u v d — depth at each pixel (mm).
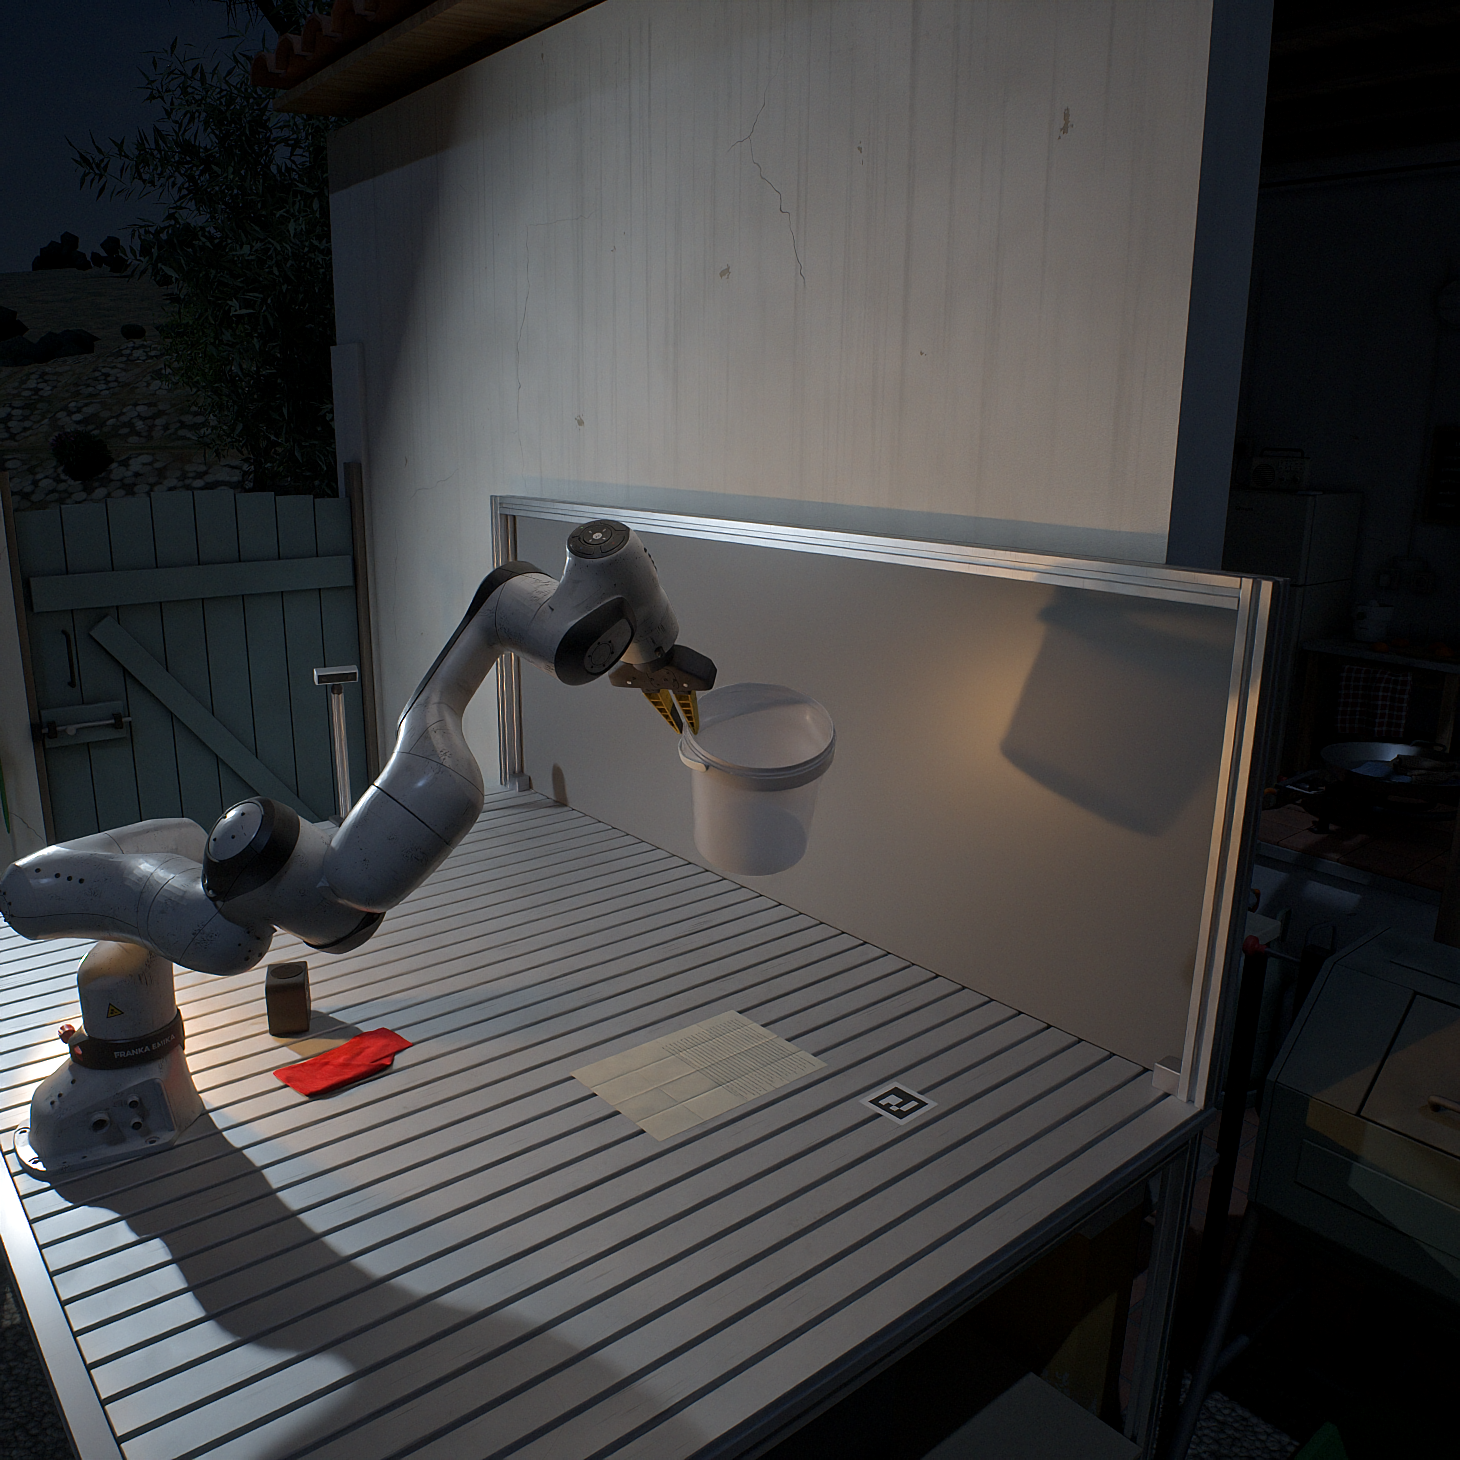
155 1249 1260
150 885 1287
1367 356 4885
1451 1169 1402
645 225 2300
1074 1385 1900
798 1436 1523
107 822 3241
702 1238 1302
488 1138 1490
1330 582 4945
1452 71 3263
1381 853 3000
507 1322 1171
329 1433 1031
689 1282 1233
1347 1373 2128
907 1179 1410
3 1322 2203
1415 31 2858
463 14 2572
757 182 2041
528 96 2548
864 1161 1460
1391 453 4873
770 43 1965
